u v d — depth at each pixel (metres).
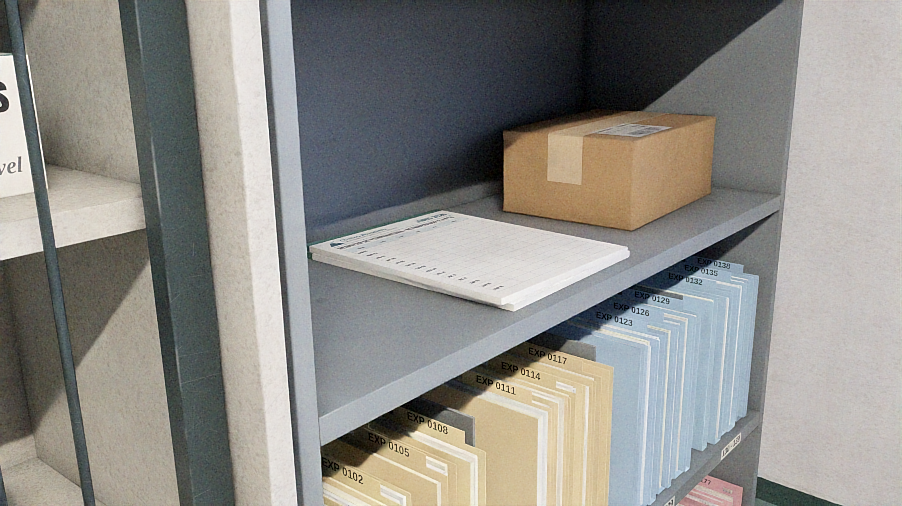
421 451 0.761
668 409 1.071
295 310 0.539
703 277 1.235
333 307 0.782
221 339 0.520
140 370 0.599
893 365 1.204
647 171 1.032
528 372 0.901
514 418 0.837
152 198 0.473
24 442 0.756
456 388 0.894
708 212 1.111
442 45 1.093
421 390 0.652
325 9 0.936
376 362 0.660
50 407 0.721
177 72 0.465
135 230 0.558
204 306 0.505
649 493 1.060
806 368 1.288
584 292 0.820
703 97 1.245
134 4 0.441
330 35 0.948
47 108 0.599
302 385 0.555
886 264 1.180
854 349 1.235
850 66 1.152
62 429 0.715
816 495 1.323
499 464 0.865
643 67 1.295
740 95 1.209
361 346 0.692
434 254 0.894
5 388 0.735
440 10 1.079
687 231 1.021
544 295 0.800
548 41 1.272
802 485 1.335
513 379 0.903
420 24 1.055
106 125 0.551
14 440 0.749
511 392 0.863
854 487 1.281
